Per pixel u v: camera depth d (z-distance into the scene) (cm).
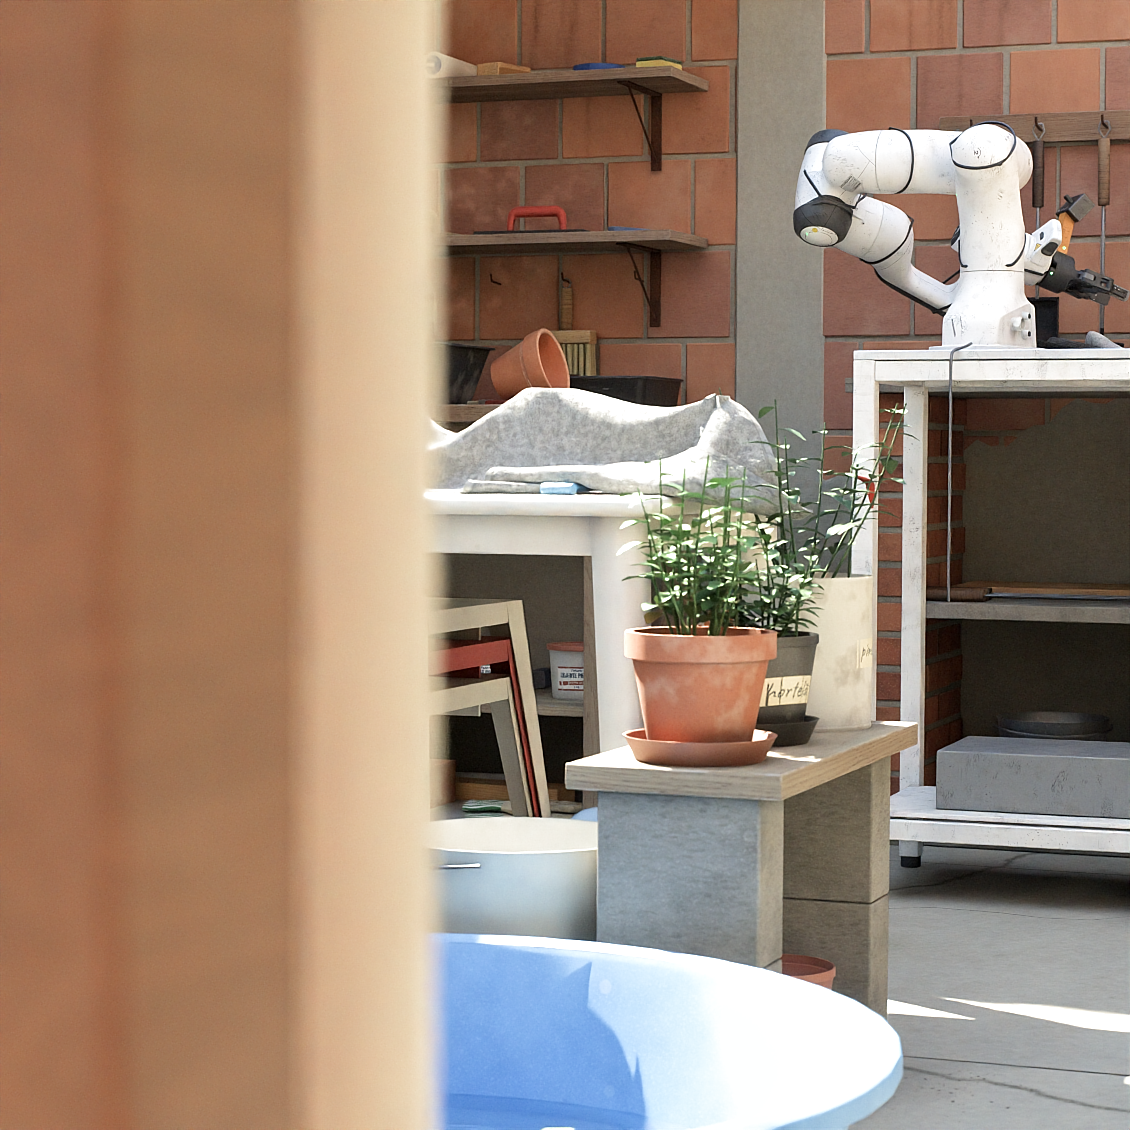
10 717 43.4
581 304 582.4
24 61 42.8
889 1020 350.2
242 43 46.2
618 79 551.4
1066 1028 345.4
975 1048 333.6
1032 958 393.4
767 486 324.4
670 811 288.1
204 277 45.1
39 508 43.0
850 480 561.1
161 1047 44.3
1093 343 508.4
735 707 288.7
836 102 559.4
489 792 567.4
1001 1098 307.3
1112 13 537.2
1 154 43.0
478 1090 284.9
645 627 325.5
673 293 574.5
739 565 294.6
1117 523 540.2
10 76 42.9
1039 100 543.6
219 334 45.6
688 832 287.5
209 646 45.5
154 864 43.9
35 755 43.2
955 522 544.9
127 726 43.0
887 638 505.7
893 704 506.1
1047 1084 314.1
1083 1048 333.7
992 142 440.0
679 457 332.8
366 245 51.4
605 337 580.6
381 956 52.4
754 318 567.3
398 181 52.1
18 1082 43.6
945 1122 296.3
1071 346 501.6
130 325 42.9
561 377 543.1
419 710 53.1
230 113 45.8
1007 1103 304.9
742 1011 269.5
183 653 44.7
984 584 532.3
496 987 286.5
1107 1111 301.4
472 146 590.3
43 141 42.7
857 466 334.0
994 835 436.5
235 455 46.3
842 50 558.1
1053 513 545.0
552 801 550.6
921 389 474.9
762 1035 265.9
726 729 288.8
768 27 563.6
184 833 44.9
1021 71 544.7
